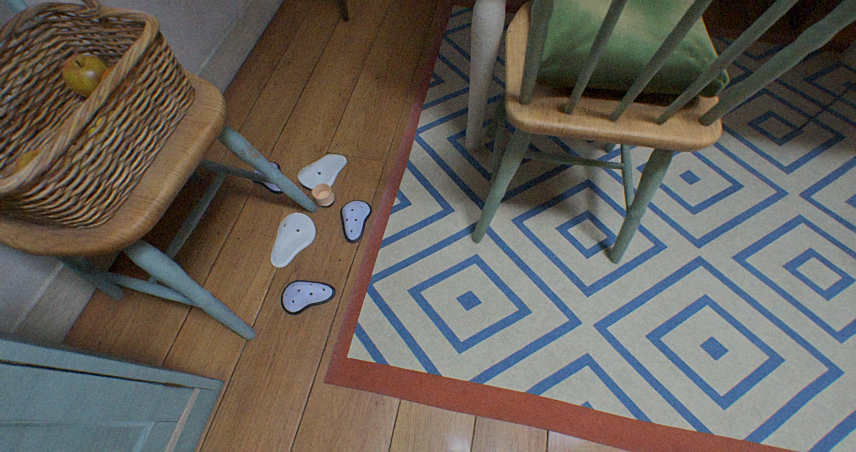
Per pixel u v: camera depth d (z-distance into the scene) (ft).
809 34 1.457
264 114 4.115
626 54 1.945
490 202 2.902
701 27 2.059
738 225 3.431
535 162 3.776
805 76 4.340
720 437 2.643
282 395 2.795
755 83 1.705
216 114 2.115
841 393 2.772
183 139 2.030
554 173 3.712
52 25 1.982
